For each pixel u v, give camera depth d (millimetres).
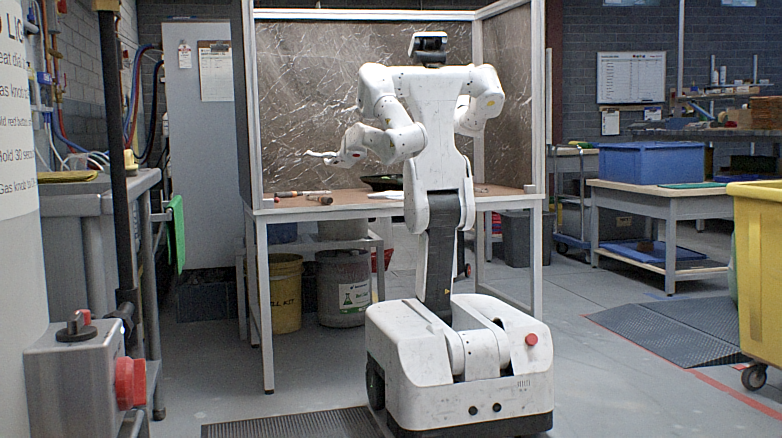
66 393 768
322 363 3286
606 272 5069
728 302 3947
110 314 1036
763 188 2587
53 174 2253
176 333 3845
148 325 2638
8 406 728
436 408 2272
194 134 3997
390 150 2346
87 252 1587
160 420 2684
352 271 3810
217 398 2893
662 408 2666
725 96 7000
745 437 2406
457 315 2674
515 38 3302
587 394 2823
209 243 4082
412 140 2340
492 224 5588
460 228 2665
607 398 2777
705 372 3029
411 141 2339
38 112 3493
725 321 3583
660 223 7353
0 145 722
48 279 1584
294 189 3550
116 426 798
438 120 2563
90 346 769
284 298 3755
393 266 5506
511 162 3423
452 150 2577
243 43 2730
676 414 2609
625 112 9049
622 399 2763
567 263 5428
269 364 2904
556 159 5687
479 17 3585
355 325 3851
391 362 2361
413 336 2319
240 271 3644
